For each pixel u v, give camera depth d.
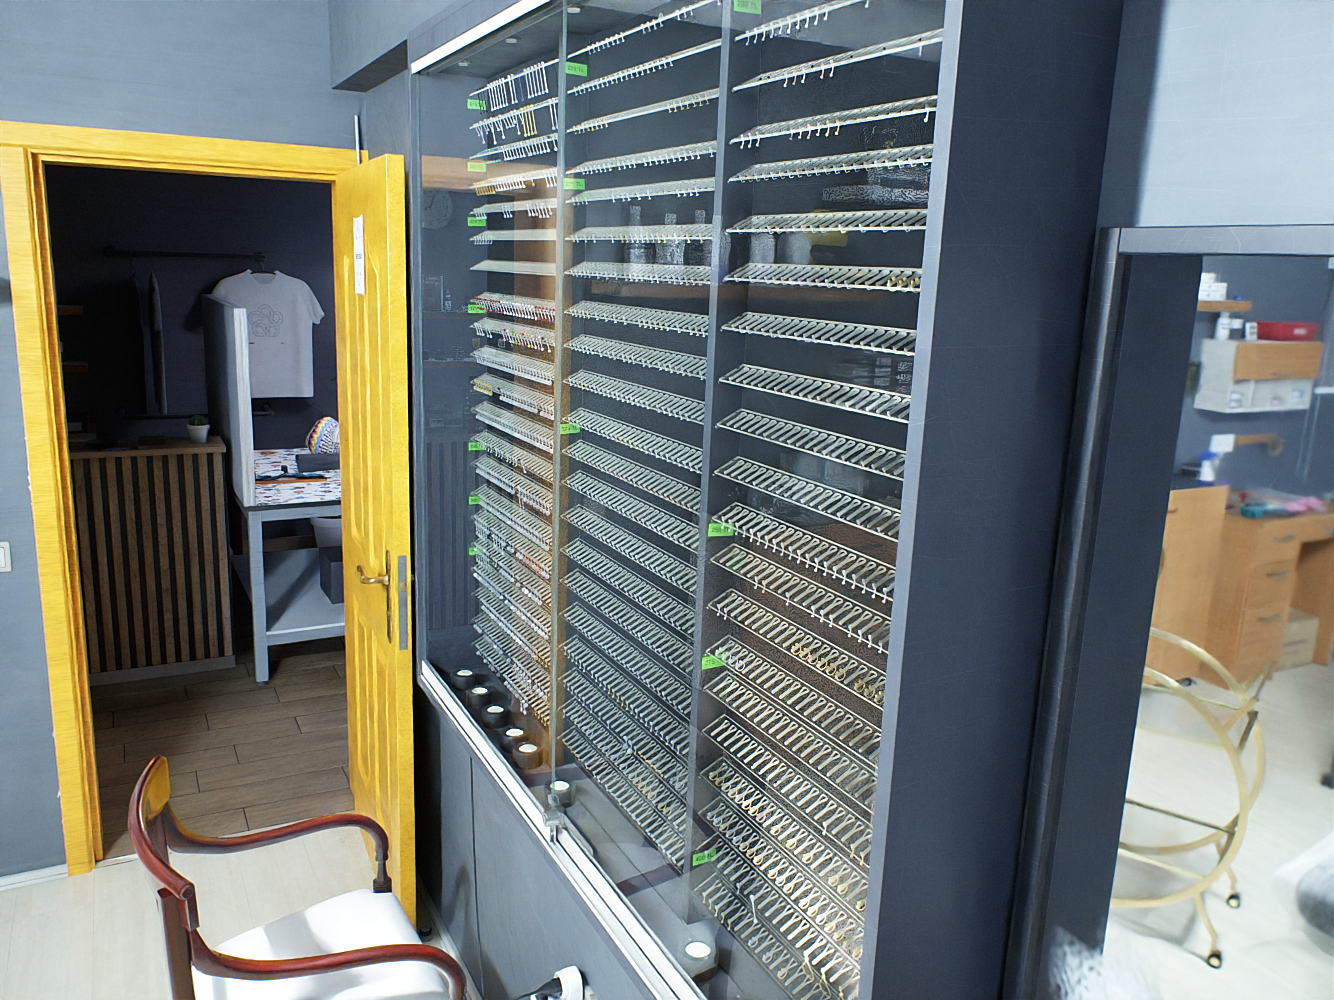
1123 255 0.792
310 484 4.685
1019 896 0.923
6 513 2.798
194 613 4.461
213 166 2.892
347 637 3.473
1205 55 0.739
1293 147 0.689
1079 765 0.866
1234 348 0.722
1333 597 0.674
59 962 2.688
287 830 2.123
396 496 2.468
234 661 4.615
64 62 2.649
